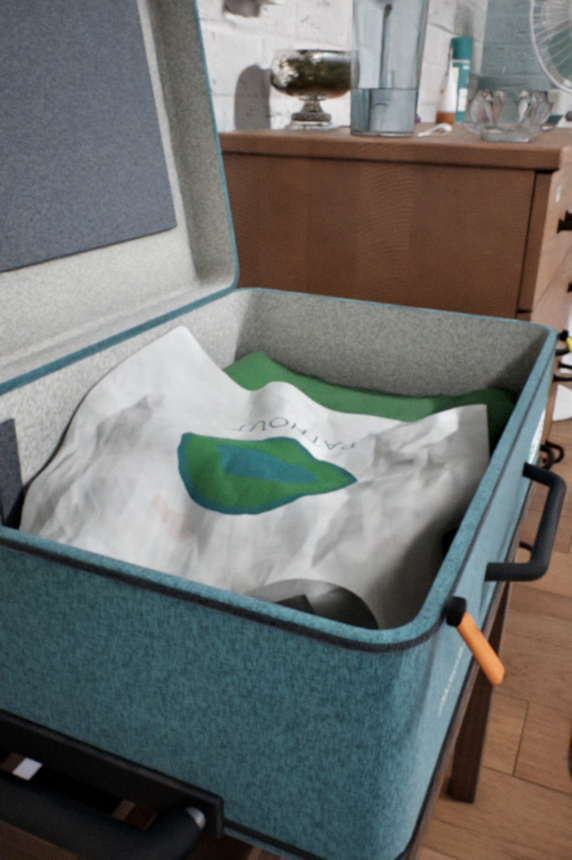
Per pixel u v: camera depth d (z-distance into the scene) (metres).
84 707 0.408
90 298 0.735
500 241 0.906
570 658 1.309
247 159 0.996
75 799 0.431
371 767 0.344
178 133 0.856
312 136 0.950
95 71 0.724
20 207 0.641
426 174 0.913
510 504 0.583
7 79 0.625
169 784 0.396
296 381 0.858
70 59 0.693
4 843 0.445
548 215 0.894
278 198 0.998
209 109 0.832
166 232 0.848
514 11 2.367
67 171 0.691
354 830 0.360
